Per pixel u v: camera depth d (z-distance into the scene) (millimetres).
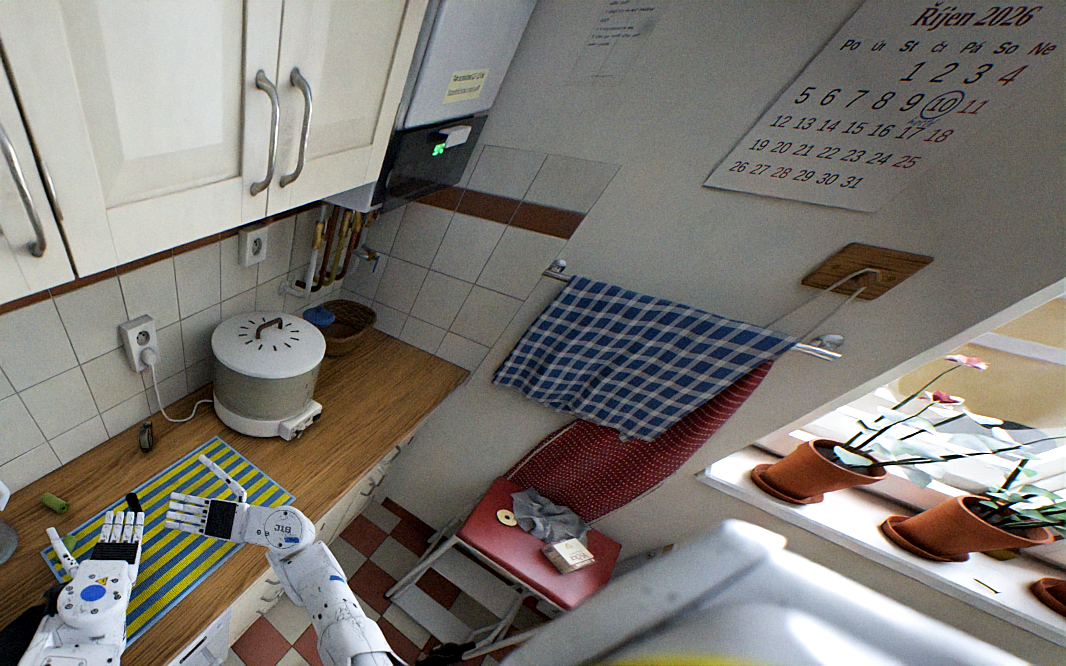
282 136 461
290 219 962
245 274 970
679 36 629
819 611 110
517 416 1170
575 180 800
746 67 602
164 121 359
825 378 712
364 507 1732
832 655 87
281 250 1011
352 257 1268
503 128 841
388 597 1567
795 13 554
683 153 689
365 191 731
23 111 286
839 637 100
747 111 622
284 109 440
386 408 1070
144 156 365
